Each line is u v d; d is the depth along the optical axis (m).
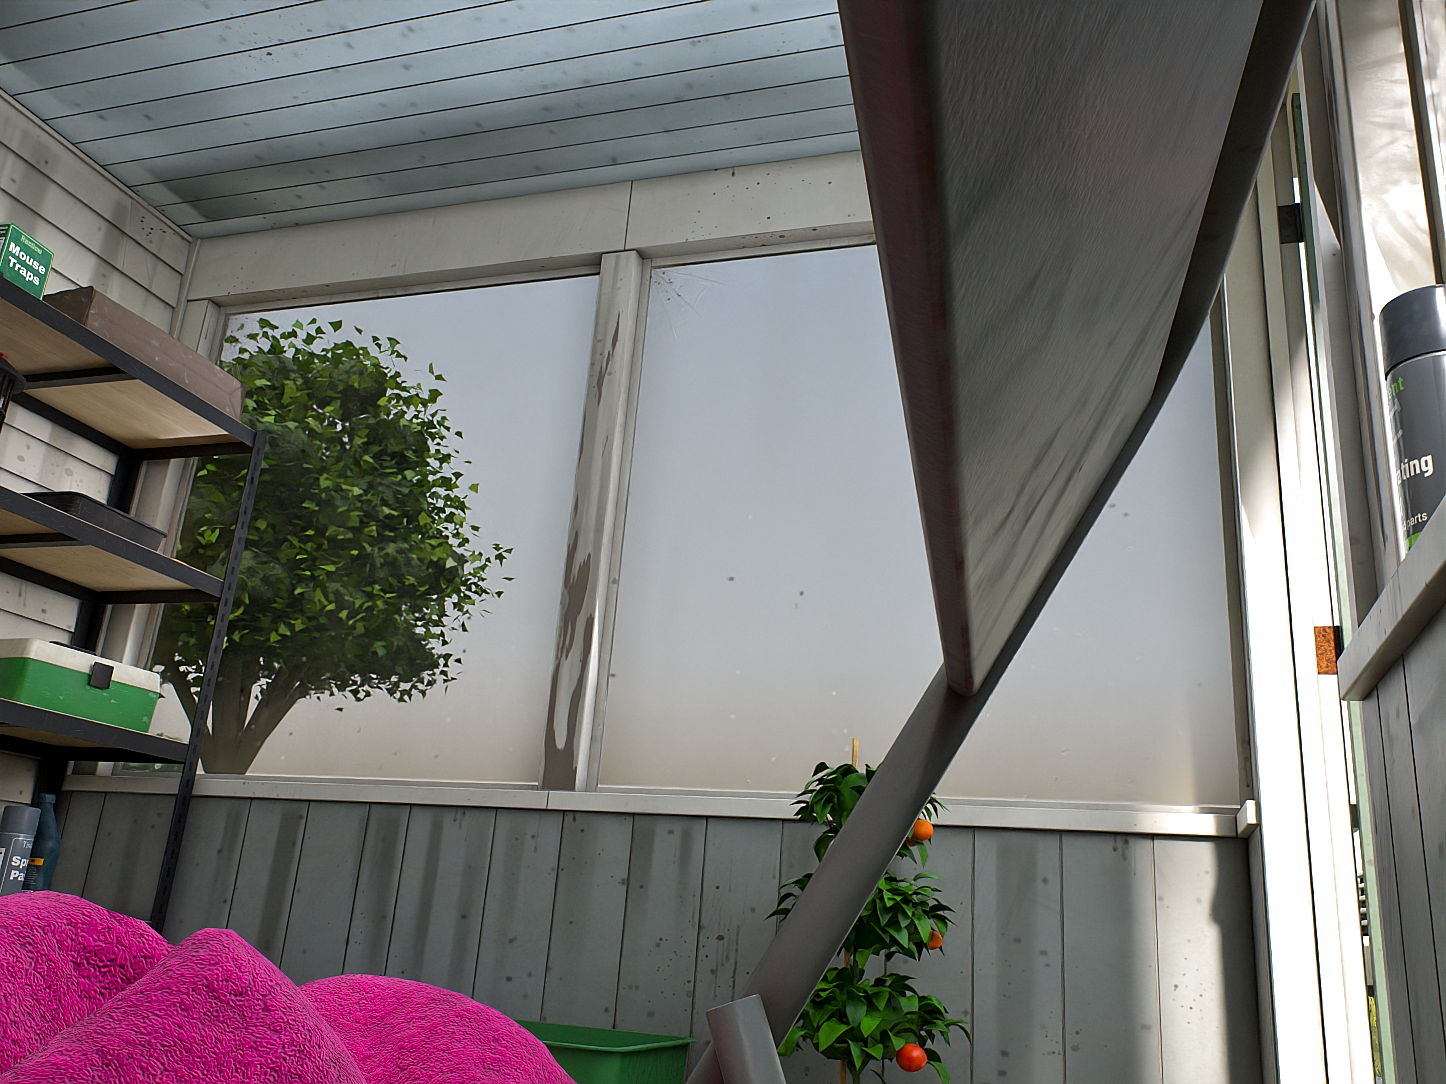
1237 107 0.333
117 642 2.916
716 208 2.791
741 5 2.326
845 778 1.927
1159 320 0.374
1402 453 0.811
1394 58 1.081
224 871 2.593
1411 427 0.807
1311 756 1.795
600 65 2.515
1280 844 1.780
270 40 2.514
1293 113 2.122
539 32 2.435
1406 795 0.847
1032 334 0.233
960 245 0.168
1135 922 2.023
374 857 2.494
